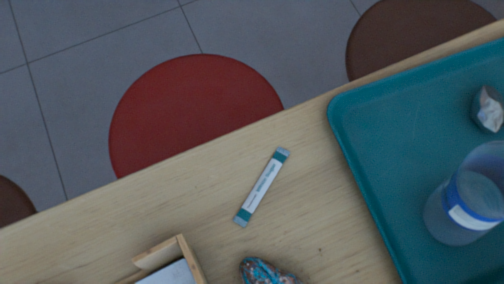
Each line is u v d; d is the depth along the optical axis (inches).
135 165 37.72
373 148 24.93
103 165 69.48
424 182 24.16
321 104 26.16
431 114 25.59
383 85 25.88
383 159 24.68
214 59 41.36
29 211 36.77
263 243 23.35
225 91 39.94
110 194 24.50
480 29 27.76
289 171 24.73
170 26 78.53
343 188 24.31
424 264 22.62
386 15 42.55
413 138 25.09
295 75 74.39
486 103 24.48
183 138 38.45
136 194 24.47
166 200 24.31
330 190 24.29
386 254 22.99
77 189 68.18
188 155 25.22
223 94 39.84
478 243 22.93
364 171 24.45
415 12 42.50
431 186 24.07
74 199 24.46
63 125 72.12
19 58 76.90
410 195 23.92
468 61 26.57
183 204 24.20
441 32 41.65
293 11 79.04
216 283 22.68
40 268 23.16
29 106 73.51
